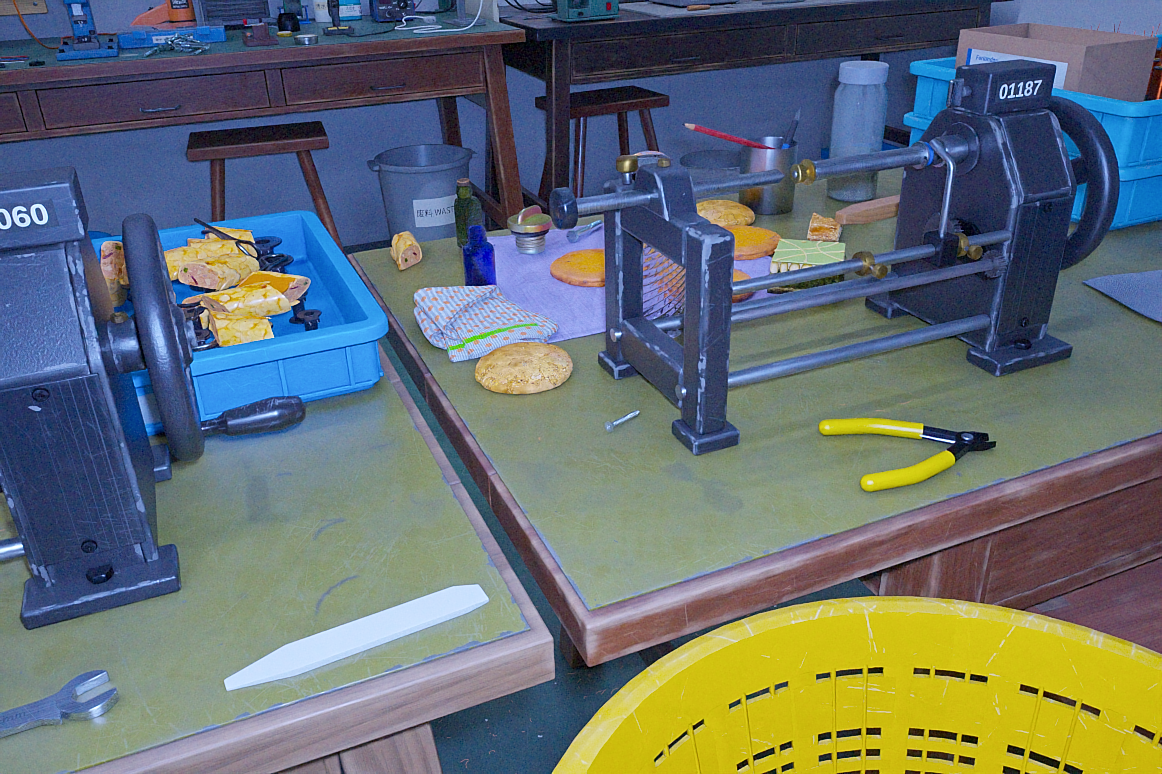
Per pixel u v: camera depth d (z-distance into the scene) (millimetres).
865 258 710
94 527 559
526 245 1099
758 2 3063
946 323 791
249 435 747
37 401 514
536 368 802
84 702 490
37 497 538
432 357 866
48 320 518
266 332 777
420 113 3344
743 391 790
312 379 781
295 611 558
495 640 534
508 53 3139
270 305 842
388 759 567
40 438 526
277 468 701
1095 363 819
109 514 559
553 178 2891
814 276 700
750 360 843
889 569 758
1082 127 786
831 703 555
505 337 860
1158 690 502
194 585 582
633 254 773
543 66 2876
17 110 2287
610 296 798
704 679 520
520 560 1768
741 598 585
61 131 2342
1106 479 692
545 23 2767
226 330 781
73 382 520
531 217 1097
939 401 766
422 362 862
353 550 610
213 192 2663
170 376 530
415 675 512
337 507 654
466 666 518
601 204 676
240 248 964
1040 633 530
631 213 729
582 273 1013
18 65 2279
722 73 3754
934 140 726
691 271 656
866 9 3073
